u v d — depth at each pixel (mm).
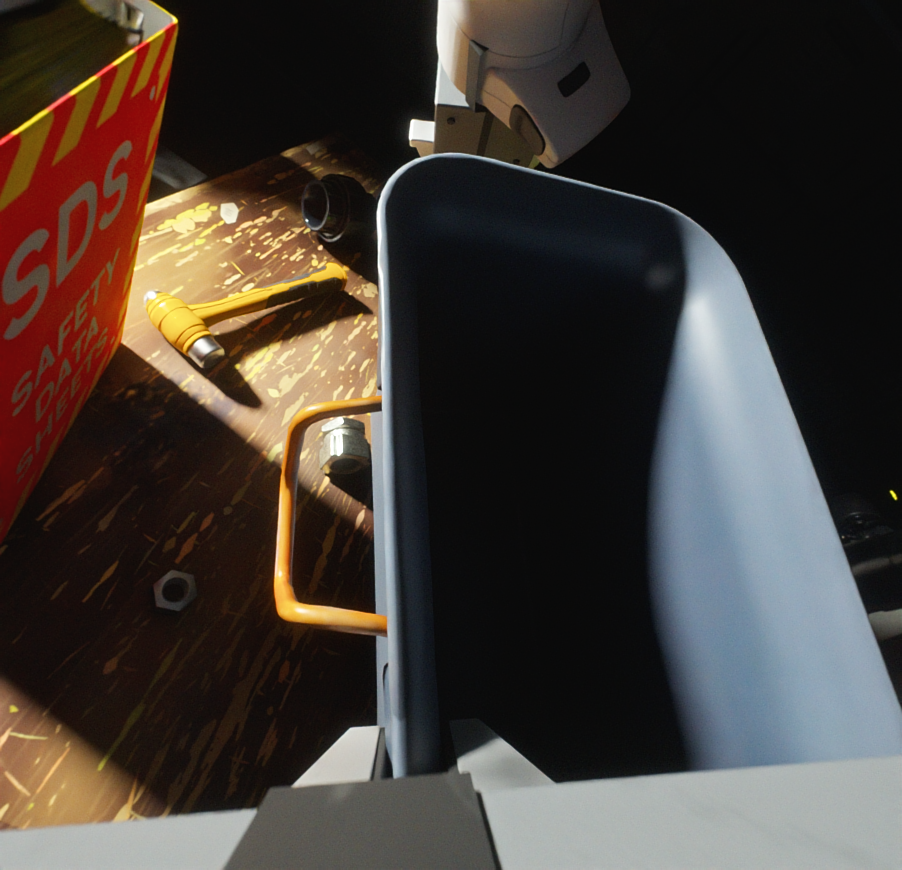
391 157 3272
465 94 293
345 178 744
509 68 264
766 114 3066
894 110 3474
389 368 104
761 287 4340
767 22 3353
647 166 3968
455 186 141
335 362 650
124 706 332
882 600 754
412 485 100
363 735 99
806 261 4240
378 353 126
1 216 176
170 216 622
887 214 3633
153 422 456
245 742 360
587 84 274
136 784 314
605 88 277
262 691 385
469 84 281
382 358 105
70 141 206
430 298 177
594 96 276
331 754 90
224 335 565
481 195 145
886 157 3652
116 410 442
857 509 1304
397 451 98
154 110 301
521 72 265
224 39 2787
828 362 4042
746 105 3305
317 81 3259
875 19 3188
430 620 97
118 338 460
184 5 2731
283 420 546
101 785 305
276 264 693
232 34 2886
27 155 177
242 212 715
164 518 414
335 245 812
